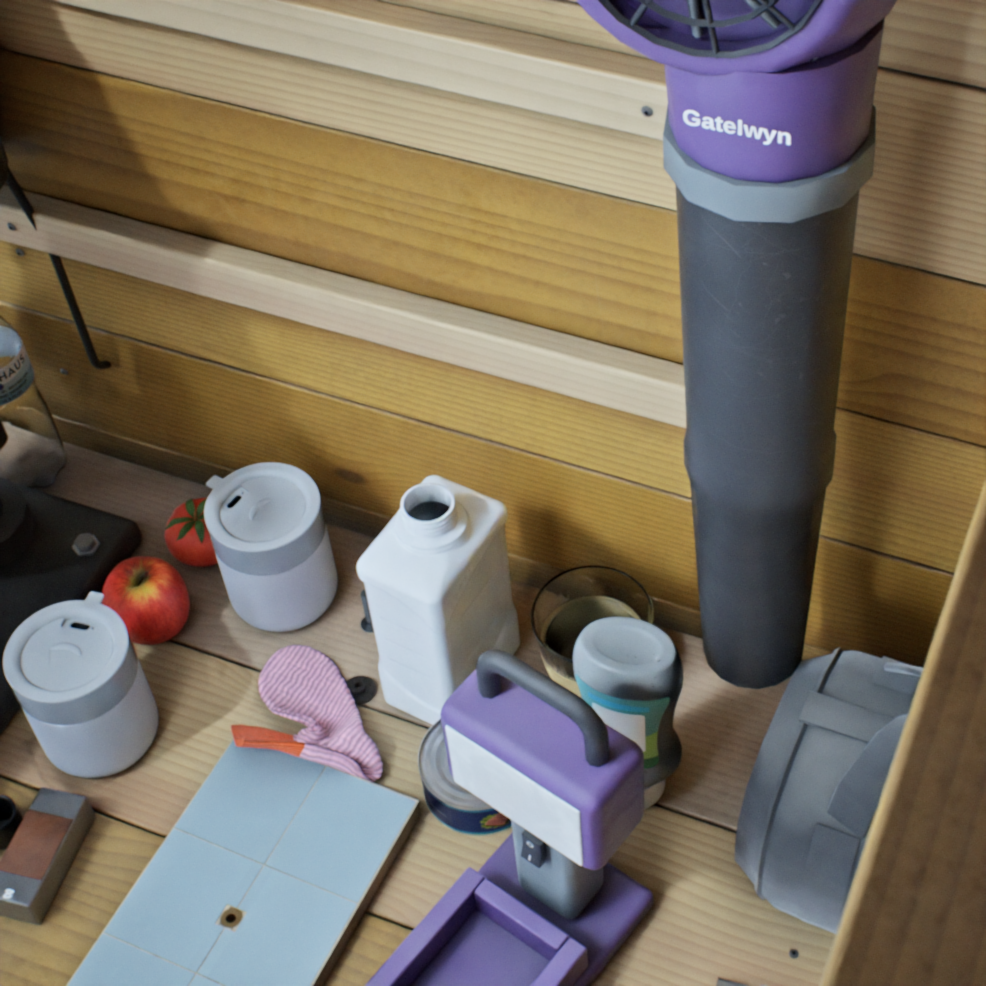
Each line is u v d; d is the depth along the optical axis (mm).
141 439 1458
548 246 1100
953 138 921
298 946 1148
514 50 966
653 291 1093
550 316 1148
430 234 1134
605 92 959
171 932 1156
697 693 1298
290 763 1243
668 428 1186
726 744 1267
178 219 1224
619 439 1215
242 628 1347
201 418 1399
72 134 1200
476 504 1194
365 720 1288
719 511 1011
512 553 1369
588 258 1094
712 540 1039
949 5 864
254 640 1339
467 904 1143
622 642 1120
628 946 1163
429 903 1187
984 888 327
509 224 1099
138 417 1434
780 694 1296
